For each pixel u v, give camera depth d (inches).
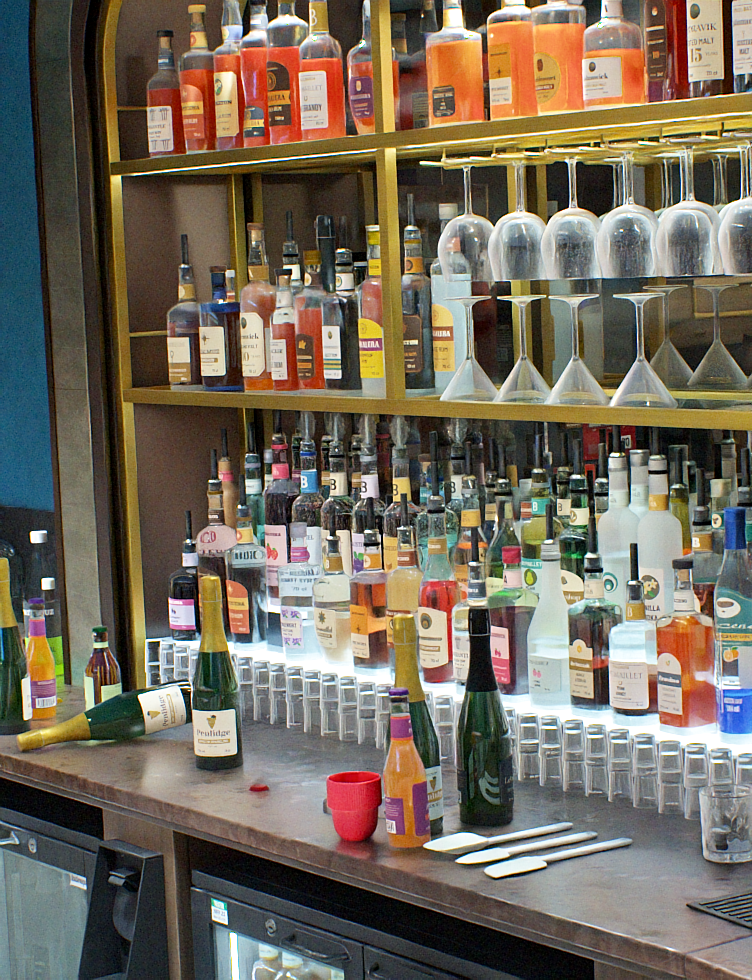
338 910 133.28
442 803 132.17
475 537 151.05
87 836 153.44
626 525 147.98
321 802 140.73
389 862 126.15
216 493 174.18
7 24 209.77
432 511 153.62
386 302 149.80
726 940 109.57
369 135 149.44
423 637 154.20
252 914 138.30
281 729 163.13
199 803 141.80
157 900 145.53
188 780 148.24
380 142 148.62
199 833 140.66
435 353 156.91
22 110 209.19
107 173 174.85
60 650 187.61
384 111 148.18
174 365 173.14
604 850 126.79
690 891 118.07
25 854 159.99
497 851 125.54
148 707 160.76
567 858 125.45
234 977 142.88
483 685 133.14
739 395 141.54
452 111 146.14
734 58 126.91
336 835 132.54
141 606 178.56
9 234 213.30
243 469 184.46
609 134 148.16
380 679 158.29
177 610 177.34
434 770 131.20
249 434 176.55
